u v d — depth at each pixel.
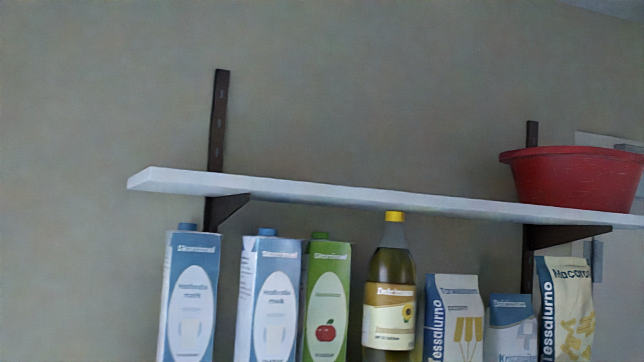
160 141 1.038
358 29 1.194
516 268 1.304
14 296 0.940
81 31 1.000
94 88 1.003
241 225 1.083
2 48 0.954
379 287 0.948
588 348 1.174
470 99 1.285
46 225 0.963
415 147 1.227
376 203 0.938
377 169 1.192
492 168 1.295
